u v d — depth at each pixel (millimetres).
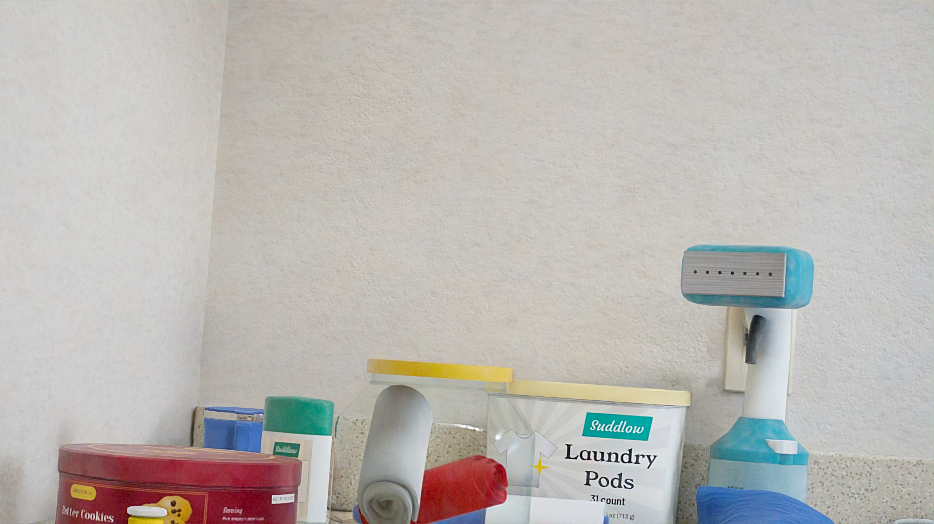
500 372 1310
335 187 1934
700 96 1857
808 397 1811
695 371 1837
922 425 1785
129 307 1755
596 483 1699
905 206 1804
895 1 1821
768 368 1728
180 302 1885
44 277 1569
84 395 1663
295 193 1943
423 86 1921
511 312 1882
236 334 1946
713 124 1852
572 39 1890
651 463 1696
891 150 1811
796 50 1839
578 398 1705
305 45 1953
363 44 1939
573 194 1878
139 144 1757
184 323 1899
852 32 1828
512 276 1885
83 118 1629
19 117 1507
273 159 1952
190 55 1875
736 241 1838
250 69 1965
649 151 1864
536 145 1890
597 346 1860
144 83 1761
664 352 1845
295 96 1951
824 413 1806
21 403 1539
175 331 1875
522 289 1882
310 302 1930
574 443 1706
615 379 1854
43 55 1544
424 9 1927
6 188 1491
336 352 1920
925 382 1787
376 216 1922
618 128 1873
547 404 1713
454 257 1900
